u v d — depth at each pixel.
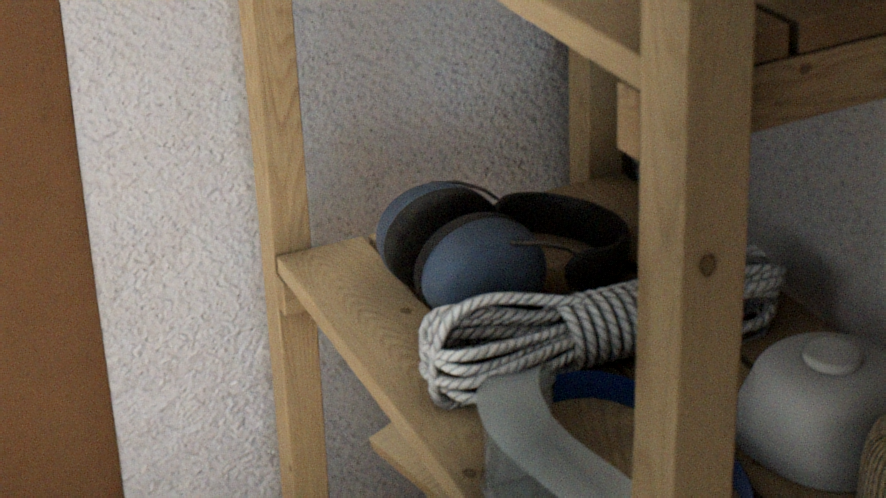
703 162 0.619
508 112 1.362
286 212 1.240
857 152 1.015
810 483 0.890
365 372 1.079
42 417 1.341
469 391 1.039
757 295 1.008
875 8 0.661
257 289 1.356
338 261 1.228
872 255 1.017
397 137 1.342
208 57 1.274
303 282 1.204
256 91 1.206
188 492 1.407
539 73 1.358
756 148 1.134
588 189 1.285
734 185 0.627
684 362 0.650
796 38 0.657
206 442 1.394
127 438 1.372
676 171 0.623
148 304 1.333
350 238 1.363
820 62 0.661
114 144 1.278
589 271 1.107
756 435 0.920
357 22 1.297
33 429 1.343
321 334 1.387
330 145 1.328
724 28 0.601
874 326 1.027
